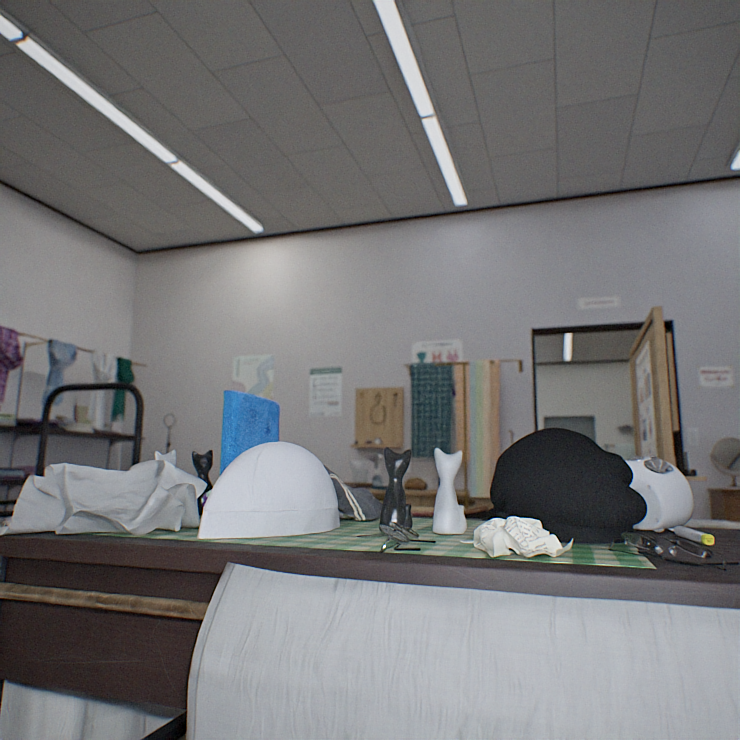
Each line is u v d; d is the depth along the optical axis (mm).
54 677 667
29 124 3768
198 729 500
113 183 4536
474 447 2722
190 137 3890
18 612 699
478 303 4737
